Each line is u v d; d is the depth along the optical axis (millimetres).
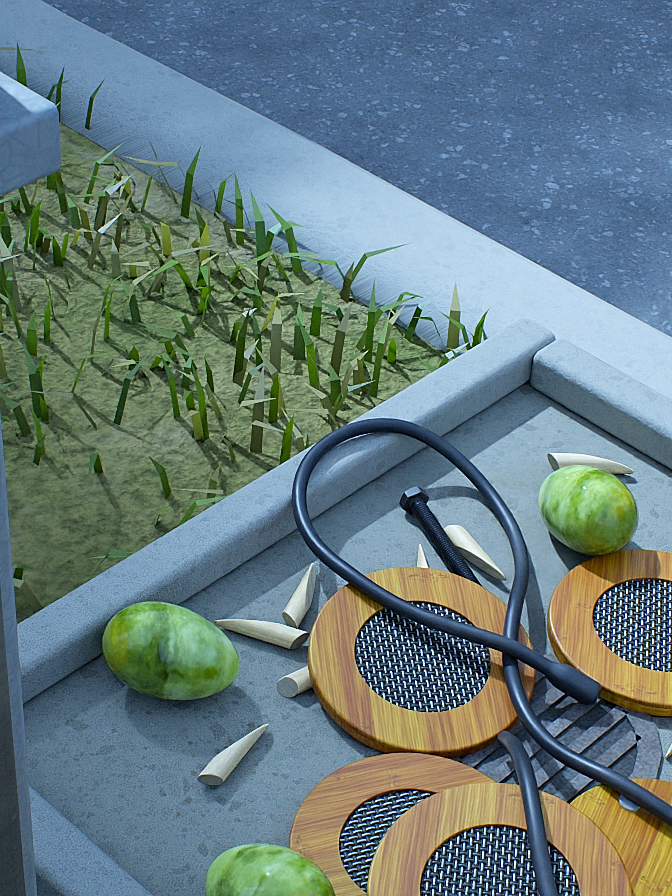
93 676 838
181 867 761
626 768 812
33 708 822
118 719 820
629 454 975
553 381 997
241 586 887
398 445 946
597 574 891
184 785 793
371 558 906
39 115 384
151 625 807
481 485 936
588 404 985
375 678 828
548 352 999
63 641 822
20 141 383
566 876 729
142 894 721
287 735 817
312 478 912
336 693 819
